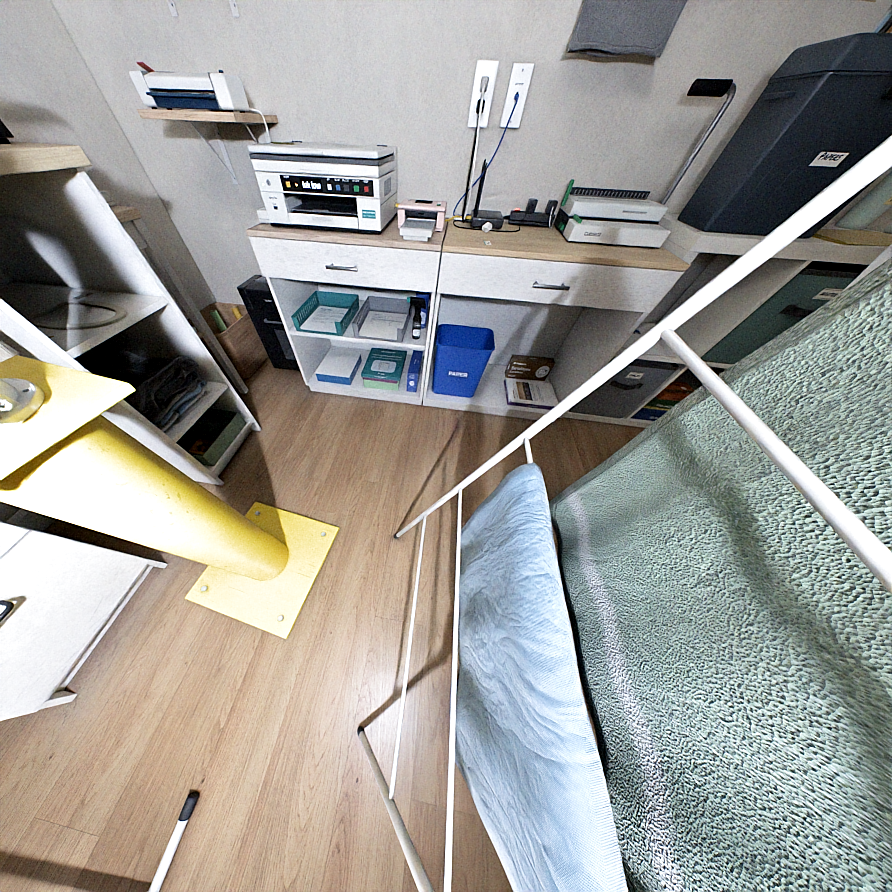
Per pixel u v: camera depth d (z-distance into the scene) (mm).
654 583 231
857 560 130
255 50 807
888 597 120
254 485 1093
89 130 918
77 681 704
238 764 621
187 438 1122
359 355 1481
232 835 559
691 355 205
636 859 211
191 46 821
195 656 743
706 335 1000
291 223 851
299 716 674
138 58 857
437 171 956
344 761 628
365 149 727
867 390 134
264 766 620
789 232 172
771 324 897
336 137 928
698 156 834
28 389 285
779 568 156
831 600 135
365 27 746
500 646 315
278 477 1120
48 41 802
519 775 239
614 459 299
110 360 858
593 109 795
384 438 1274
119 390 304
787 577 152
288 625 783
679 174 803
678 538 214
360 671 732
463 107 831
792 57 609
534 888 197
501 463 1198
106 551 690
